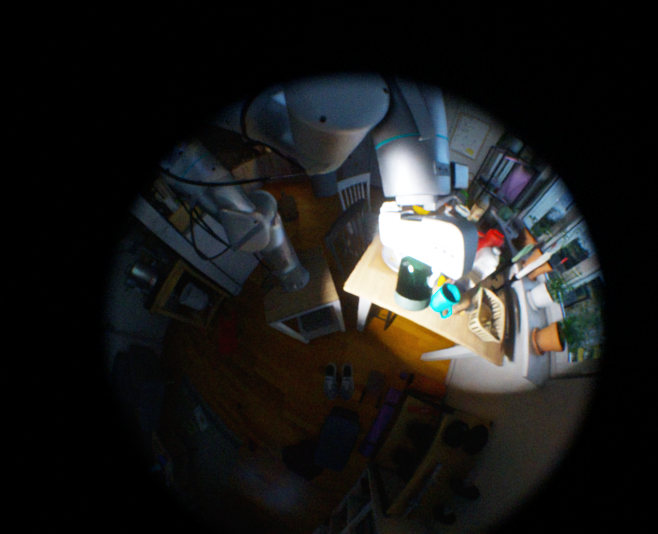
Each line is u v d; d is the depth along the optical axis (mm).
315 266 656
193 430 772
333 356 1142
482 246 364
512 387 425
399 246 229
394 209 195
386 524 279
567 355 193
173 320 1232
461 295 492
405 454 701
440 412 865
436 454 402
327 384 993
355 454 888
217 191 129
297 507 649
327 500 708
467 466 359
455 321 457
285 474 789
